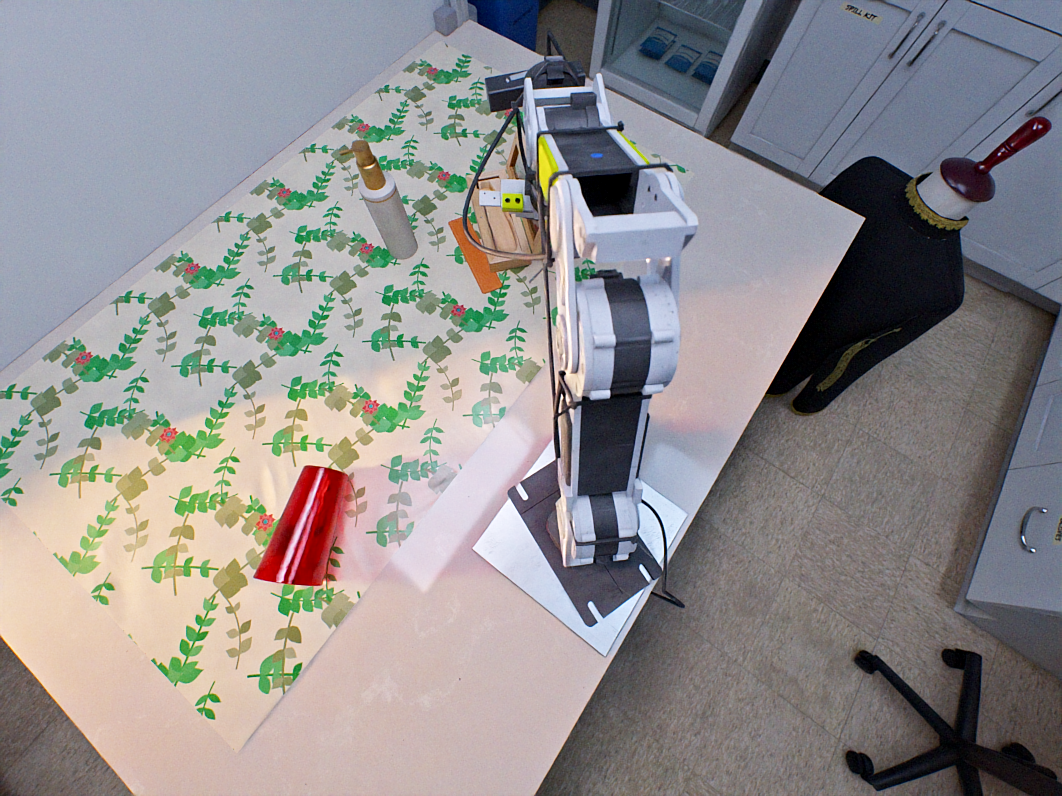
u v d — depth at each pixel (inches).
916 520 53.31
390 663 21.15
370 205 24.65
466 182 31.83
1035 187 51.77
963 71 47.88
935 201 32.75
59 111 22.03
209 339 27.11
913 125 54.12
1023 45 43.74
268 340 27.14
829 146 61.28
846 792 43.87
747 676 47.30
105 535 23.01
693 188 31.95
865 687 47.08
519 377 26.47
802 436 56.87
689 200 31.54
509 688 20.85
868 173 38.20
